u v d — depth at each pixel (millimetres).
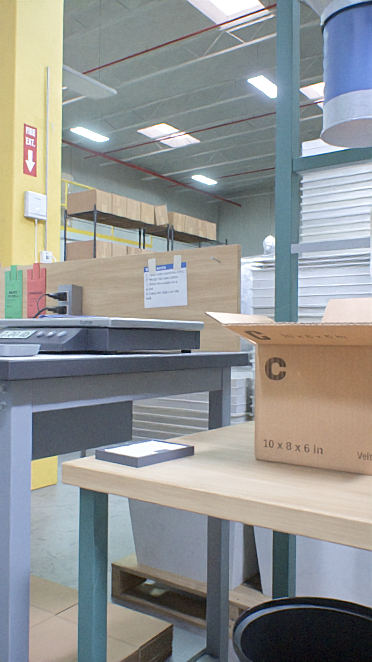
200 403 1948
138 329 1155
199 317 1485
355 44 802
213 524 1395
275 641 1147
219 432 1092
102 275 1683
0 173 3529
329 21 837
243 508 650
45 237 3635
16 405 907
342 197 2106
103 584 825
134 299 1612
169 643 1357
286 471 776
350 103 804
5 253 3489
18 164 3488
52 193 3700
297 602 1176
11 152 3471
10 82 3487
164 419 2036
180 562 2017
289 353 820
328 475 756
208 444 968
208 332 1469
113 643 1271
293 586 1306
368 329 678
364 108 796
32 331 1159
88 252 5897
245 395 1910
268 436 837
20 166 3499
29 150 3550
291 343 812
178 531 2009
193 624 1914
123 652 1235
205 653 1405
